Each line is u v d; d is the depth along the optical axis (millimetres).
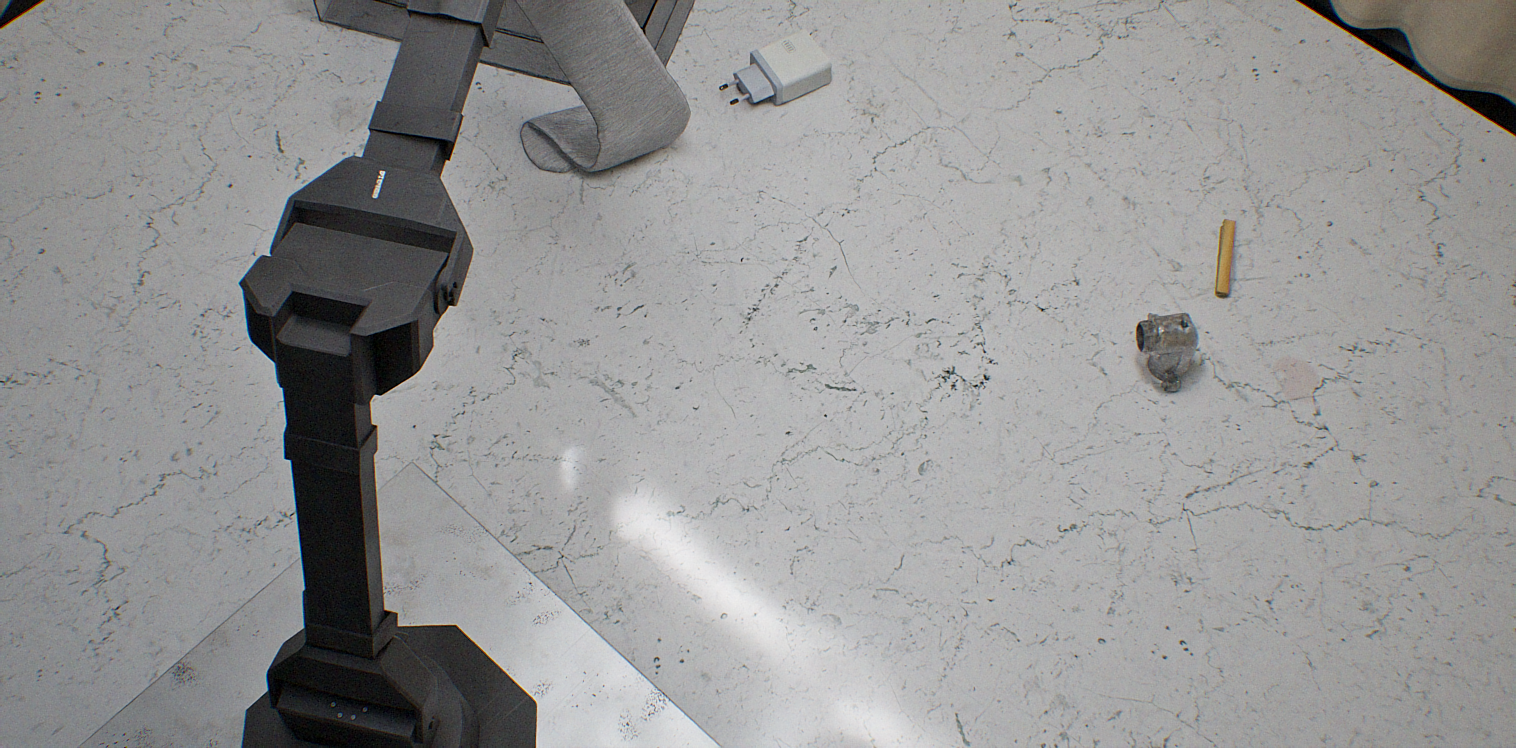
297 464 928
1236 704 1230
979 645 1251
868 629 1256
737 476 1319
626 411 1347
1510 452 1337
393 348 887
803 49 1499
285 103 1499
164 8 1554
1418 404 1358
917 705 1227
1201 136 1492
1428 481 1323
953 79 1522
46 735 1209
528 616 1239
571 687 1212
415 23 971
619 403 1350
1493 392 1364
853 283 1410
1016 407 1353
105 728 1193
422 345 891
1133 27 1555
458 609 1241
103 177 1457
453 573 1256
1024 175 1469
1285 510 1309
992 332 1388
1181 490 1317
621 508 1304
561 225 1437
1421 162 1481
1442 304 1406
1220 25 1558
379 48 1532
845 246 1429
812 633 1254
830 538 1293
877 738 1214
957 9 1564
